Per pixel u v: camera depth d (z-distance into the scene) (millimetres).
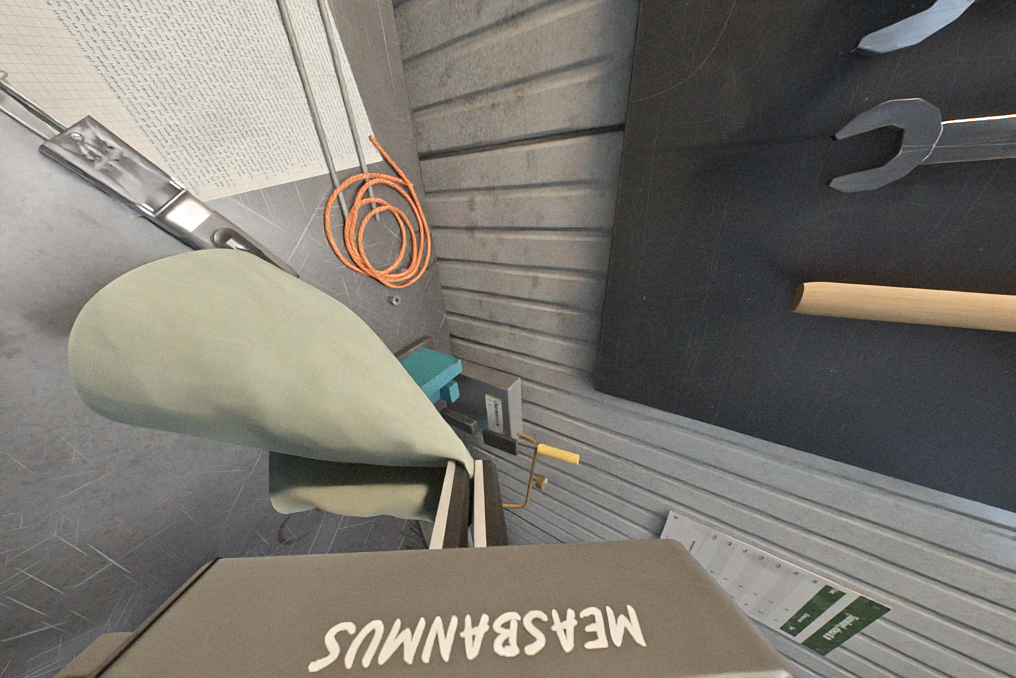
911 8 217
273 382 121
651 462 549
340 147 391
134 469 293
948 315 243
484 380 583
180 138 273
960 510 339
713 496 510
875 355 310
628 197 367
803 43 249
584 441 620
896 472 345
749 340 366
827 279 304
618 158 366
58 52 215
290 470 161
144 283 124
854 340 314
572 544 57
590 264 444
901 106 221
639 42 301
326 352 131
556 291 496
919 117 219
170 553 330
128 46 240
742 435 436
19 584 250
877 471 355
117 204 251
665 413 488
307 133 357
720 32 270
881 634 457
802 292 281
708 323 382
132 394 121
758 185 301
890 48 212
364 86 401
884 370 312
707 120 300
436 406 654
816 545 450
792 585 498
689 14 275
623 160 353
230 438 133
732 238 331
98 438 269
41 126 216
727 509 506
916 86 230
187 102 272
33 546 252
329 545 512
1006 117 204
